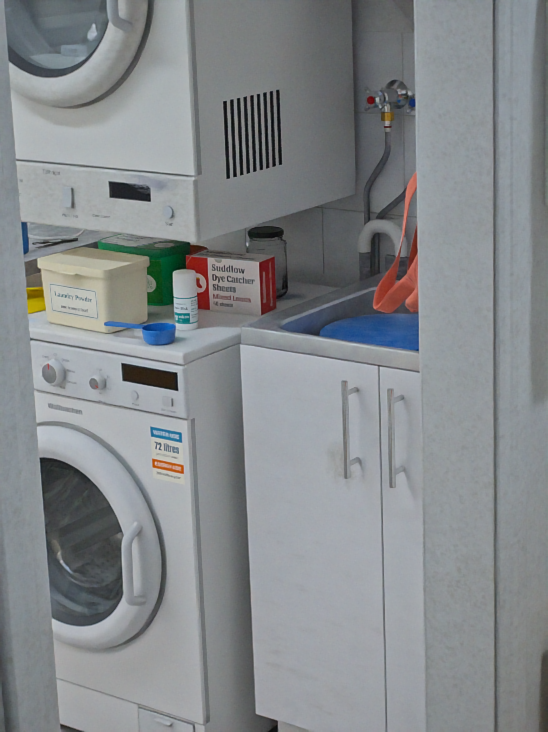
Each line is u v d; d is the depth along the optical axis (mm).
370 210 3551
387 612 3137
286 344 3124
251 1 3166
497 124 2318
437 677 2596
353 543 3144
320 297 3362
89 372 3290
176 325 3308
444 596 2552
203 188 3126
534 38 2382
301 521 3204
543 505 2595
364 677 3206
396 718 3185
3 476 1631
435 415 2484
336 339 3066
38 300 3549
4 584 1656
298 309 3299
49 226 4045
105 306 3278
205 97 3096
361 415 3064
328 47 3380
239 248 3774
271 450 3204
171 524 3266
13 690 1686
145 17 3066
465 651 2554
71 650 3515
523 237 2395
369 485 3091
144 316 3356
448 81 2340
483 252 2372
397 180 3495
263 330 3149
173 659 3350
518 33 2308
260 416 3200
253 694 3468
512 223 2369
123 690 3454
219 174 3158
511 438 2452
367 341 3190
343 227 3600
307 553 3214
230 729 3420
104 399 3284
